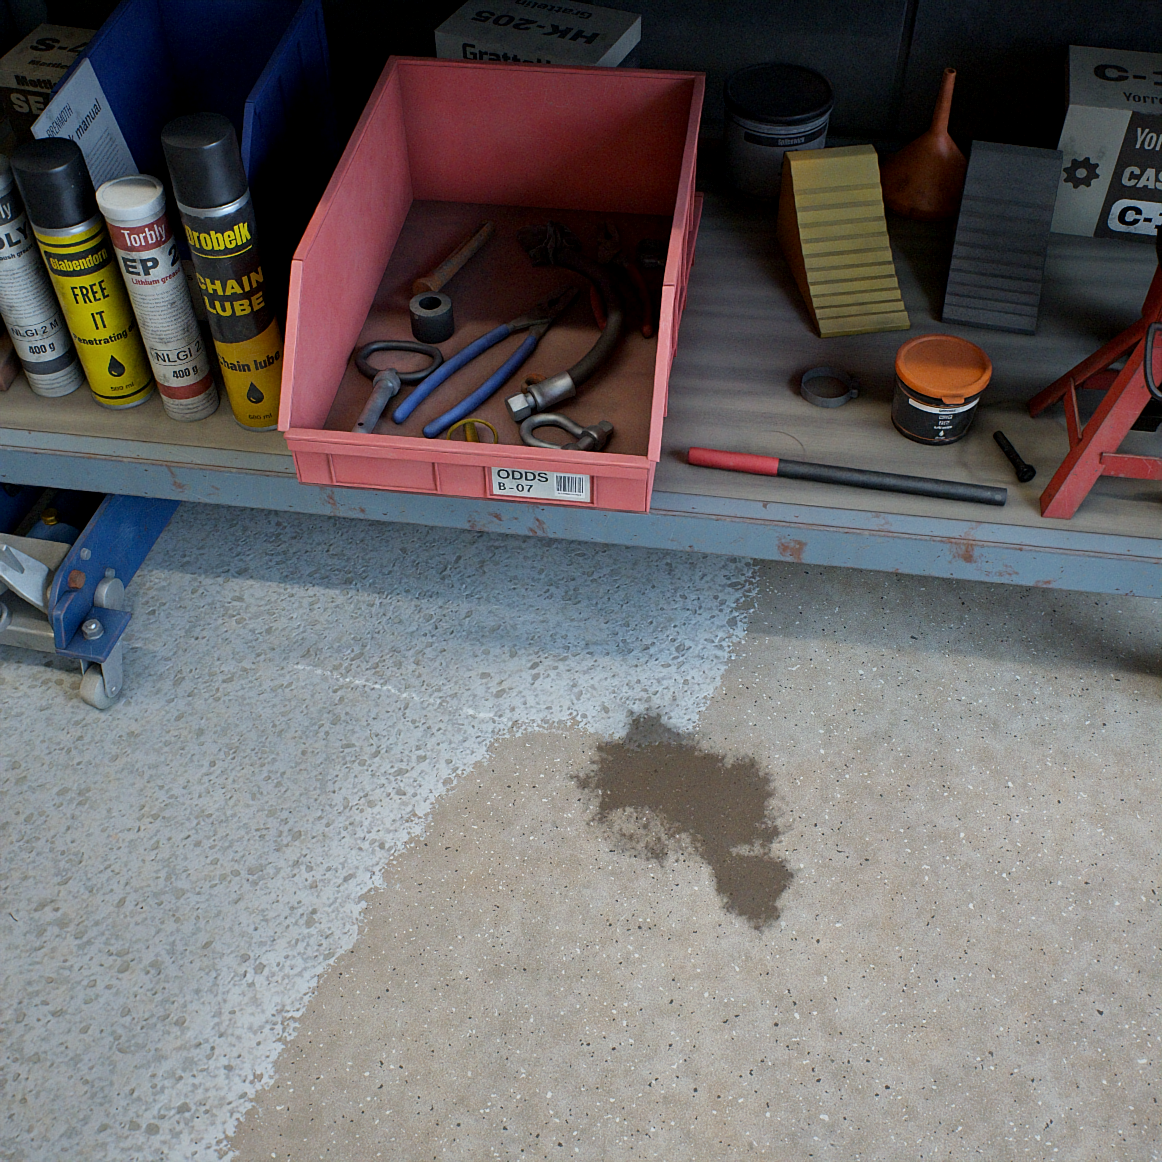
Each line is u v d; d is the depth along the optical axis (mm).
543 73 1351
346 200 1233
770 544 1273
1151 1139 1085
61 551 1398
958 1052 1135
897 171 1596
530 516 1293
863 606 1473
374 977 1186
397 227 1423
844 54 1678
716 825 1287
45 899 1241
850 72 1693
